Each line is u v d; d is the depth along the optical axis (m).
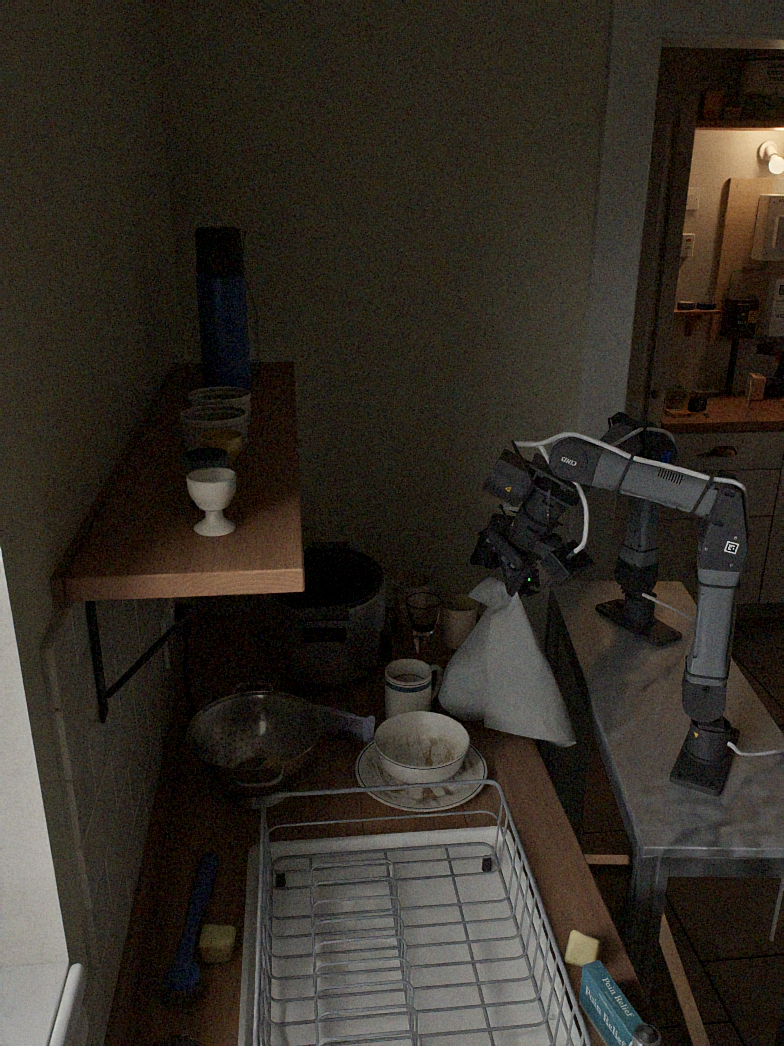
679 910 2.362
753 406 3.720
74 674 0.855
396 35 1.710
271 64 1.705
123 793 1.064
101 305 1.090
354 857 1.256
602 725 1.535
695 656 1.379
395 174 1.799
